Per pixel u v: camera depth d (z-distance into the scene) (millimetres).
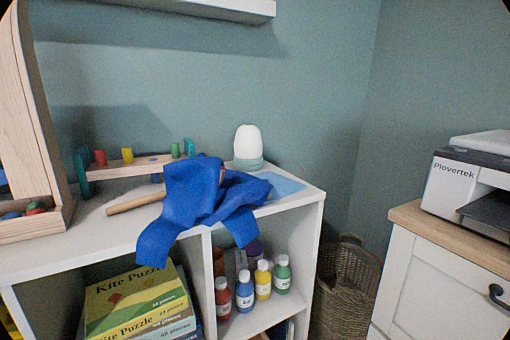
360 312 856
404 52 899
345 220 1277
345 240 1312
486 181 417
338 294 848
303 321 715
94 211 469
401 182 985
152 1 534
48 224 386
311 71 884
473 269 414
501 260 376
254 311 654
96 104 594
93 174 508
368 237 1172
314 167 1042
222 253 750
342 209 1234
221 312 609
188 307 552
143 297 529
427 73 842
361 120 1102
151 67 629
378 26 973
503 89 672
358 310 840
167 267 618
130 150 554
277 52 794
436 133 845
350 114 1054
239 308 642
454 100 784
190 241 570
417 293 517
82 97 576
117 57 587
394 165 1001
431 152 868
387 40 949
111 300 519
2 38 312
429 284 492
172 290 548
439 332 486
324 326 948
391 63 949
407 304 542
